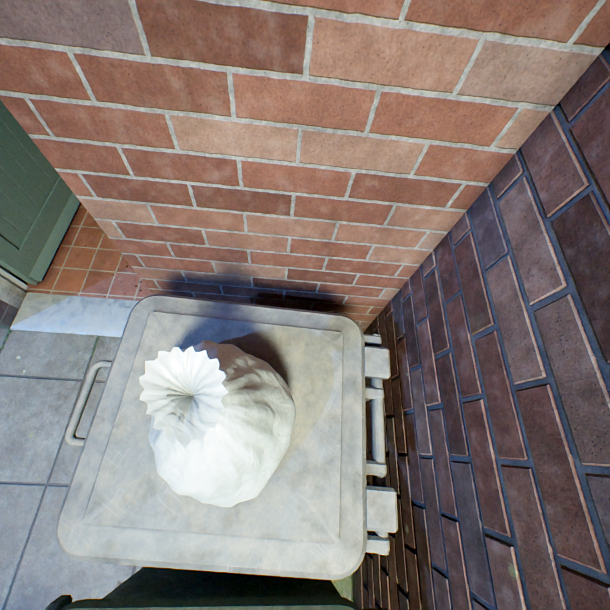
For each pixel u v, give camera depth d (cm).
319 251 83.1
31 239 161.2
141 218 74.2
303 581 63.6
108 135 54.0
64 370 151.2
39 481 131.1
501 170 56.4
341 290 103.2
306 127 50.9
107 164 59.9
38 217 164.4
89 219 190.1
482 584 52.9
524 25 37.5
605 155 37.9
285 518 51.3
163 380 27.7
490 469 53.1
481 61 41.1
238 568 49.6
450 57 40.9
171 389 28.1
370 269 90.2
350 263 87.8
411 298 91.1
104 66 43.9
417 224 71.3
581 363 38.9
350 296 107.0
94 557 48.5
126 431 54.7
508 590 47.2
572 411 39.5
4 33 40.9
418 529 76.1
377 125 50.0
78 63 43.8
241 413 36.4
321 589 59.9
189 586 60.0
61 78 45.7
